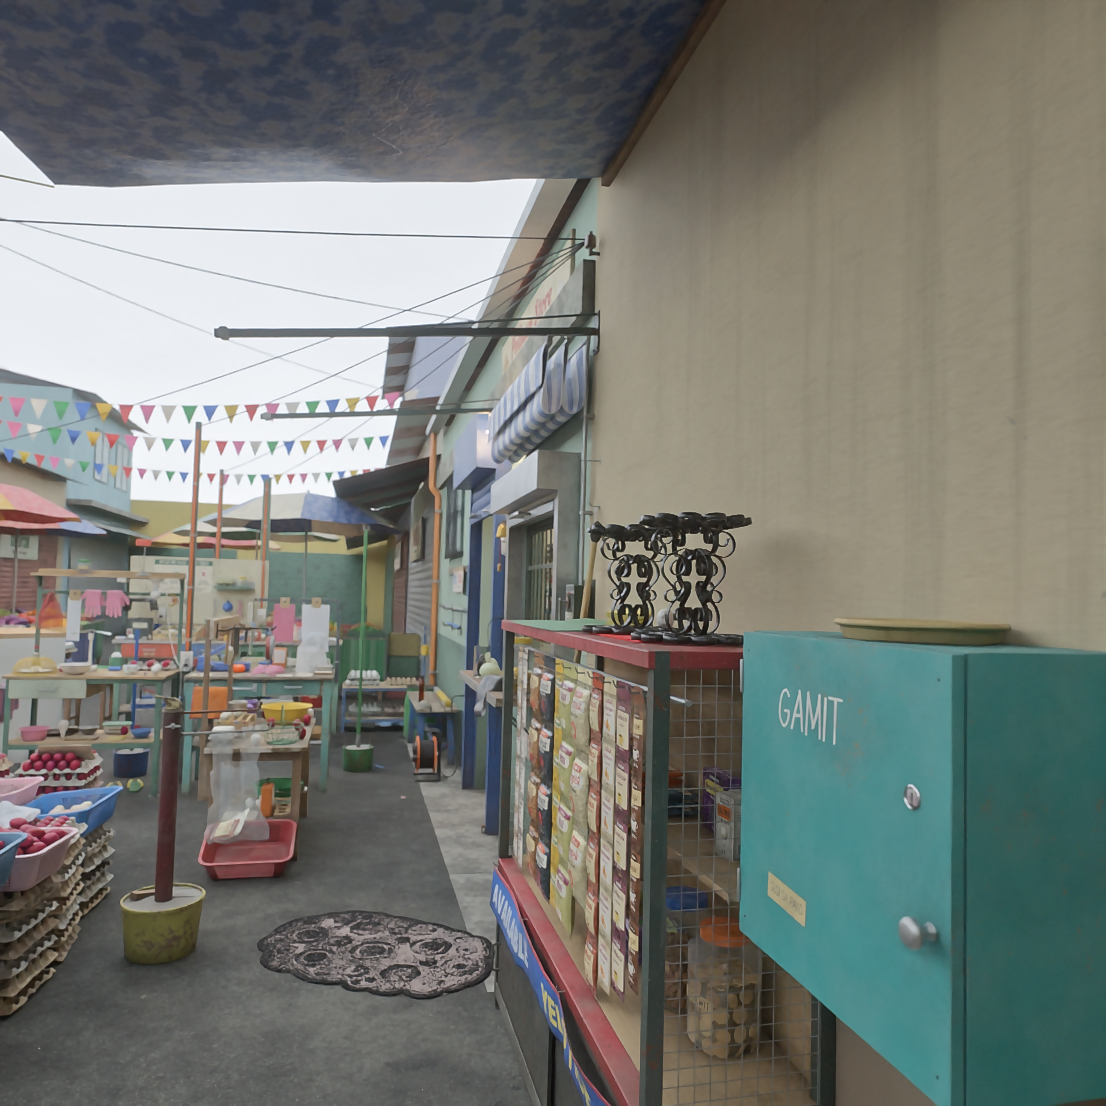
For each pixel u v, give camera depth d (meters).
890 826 0.911
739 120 1.877
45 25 1.675
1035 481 1.017
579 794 1.816
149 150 2.214
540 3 1.823
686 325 2.142
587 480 3.020
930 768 0.852
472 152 2.463
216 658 5.503
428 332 2.808
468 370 5.863
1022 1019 0.828
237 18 1.686
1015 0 1.077
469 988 2.699
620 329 2.696
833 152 1.489
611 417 2.757
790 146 1.643
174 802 2.933
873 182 1.367
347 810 4.832
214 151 2.233
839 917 0.998
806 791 1.081
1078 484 0.956
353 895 3.492
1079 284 0.965
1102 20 0.947
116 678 4.997
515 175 2.765
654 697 1.330
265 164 2.352
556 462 3.094
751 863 1.220
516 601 4.128
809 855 1.068
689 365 2.112
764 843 1.184
